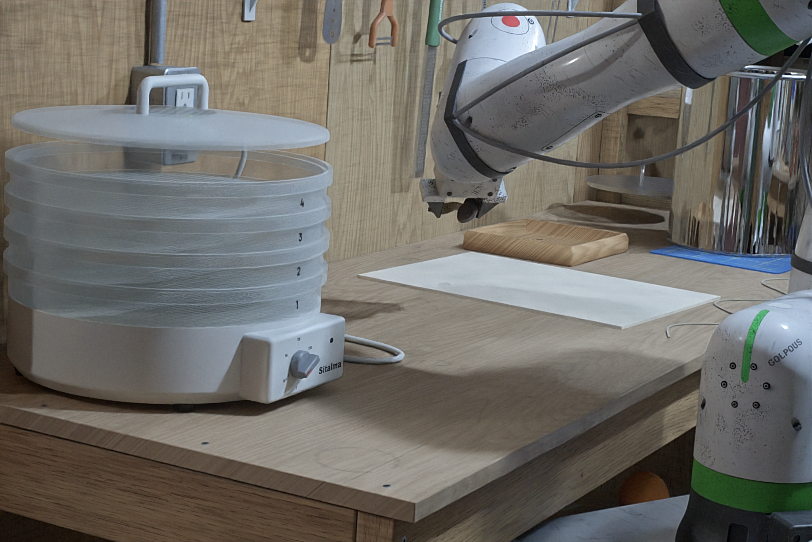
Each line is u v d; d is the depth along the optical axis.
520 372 1.876
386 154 2.553
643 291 2.362
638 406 1.913
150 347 1.610
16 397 1.652
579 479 1.786
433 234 2.724
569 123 1.724
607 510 1.799
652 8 1.617
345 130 2.438
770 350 1.590
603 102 1.701
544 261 2.558
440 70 2.665
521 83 1.726
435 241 2.687
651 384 1.881
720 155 2.692
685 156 2.746
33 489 1.623
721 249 2.712
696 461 1.669
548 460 1.704
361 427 1.623
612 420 1.847
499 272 2.436
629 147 3.417
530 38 1.865
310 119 2.352
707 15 1.589
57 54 1.876
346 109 2.432
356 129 2.465
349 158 2.459
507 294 2.282
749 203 2.690
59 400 1.650
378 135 2.524
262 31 2.218
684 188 2.750
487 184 2.024
